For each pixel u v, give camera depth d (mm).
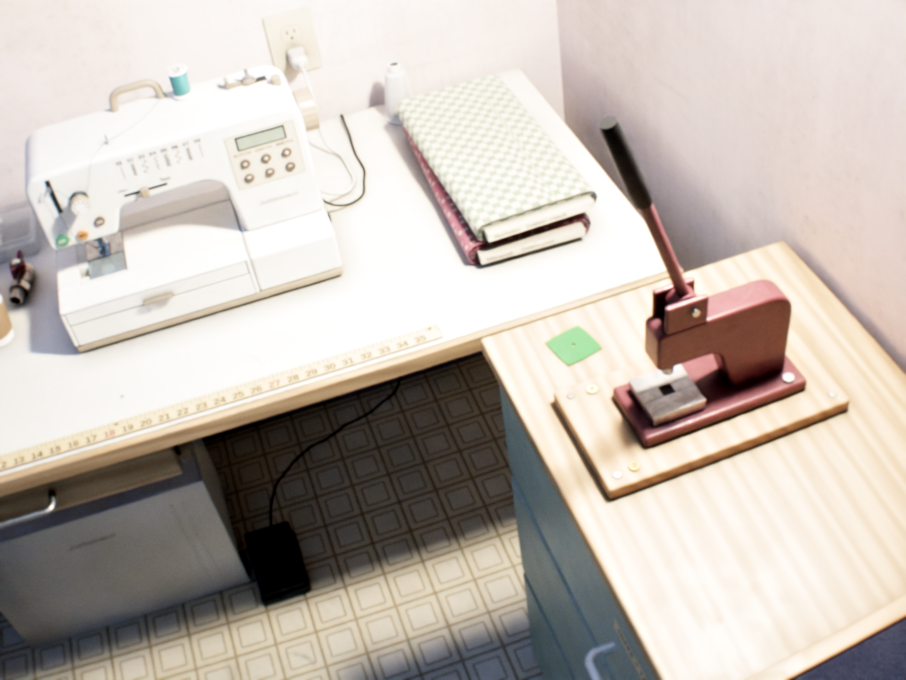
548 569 1339
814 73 1172
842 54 1105
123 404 1418
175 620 1966
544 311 1463
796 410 1103
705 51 1419
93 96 1756
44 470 1343
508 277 1525
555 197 1533
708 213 1573
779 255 1317
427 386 2368
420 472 2184
